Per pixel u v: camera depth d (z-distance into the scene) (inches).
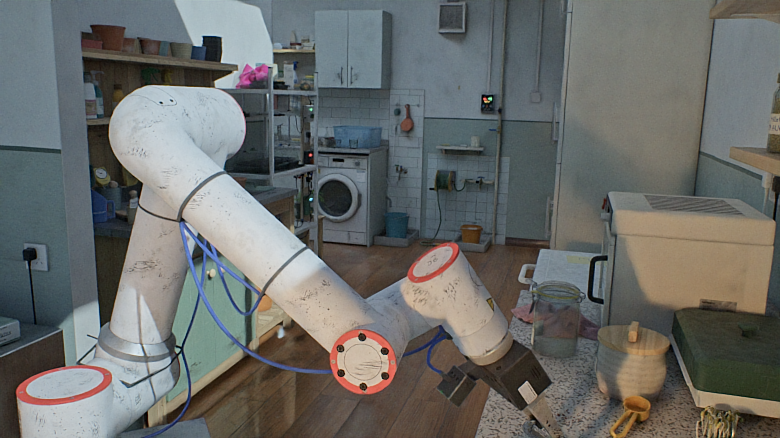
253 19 165.70
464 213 242.86
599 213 107.50
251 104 168.02
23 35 73.76
